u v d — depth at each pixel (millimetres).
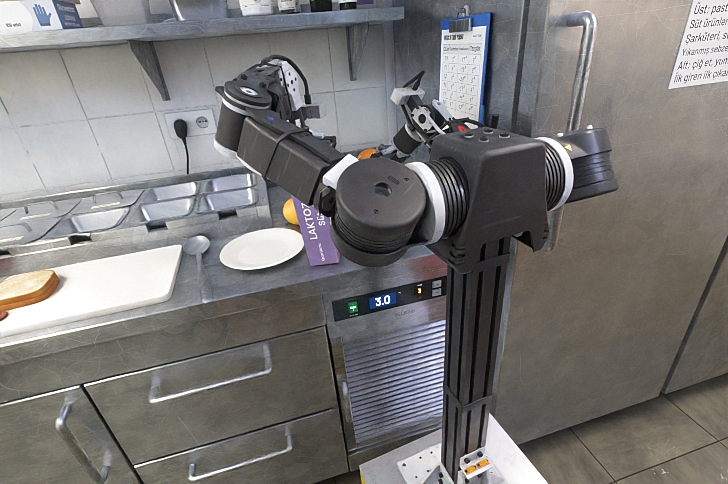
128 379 848
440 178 434
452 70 959
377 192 433
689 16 724
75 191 1243
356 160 443
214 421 972
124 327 768
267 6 998
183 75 1219
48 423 842
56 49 1106
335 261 879
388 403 1171
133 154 1280
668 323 1184
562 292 981
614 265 990
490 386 653
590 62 650
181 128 1257
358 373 1073
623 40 711
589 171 497
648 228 962
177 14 970
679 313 1176
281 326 900
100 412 867
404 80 1308
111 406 867
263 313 870
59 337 740
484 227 455
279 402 1004
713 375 1427
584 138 493
